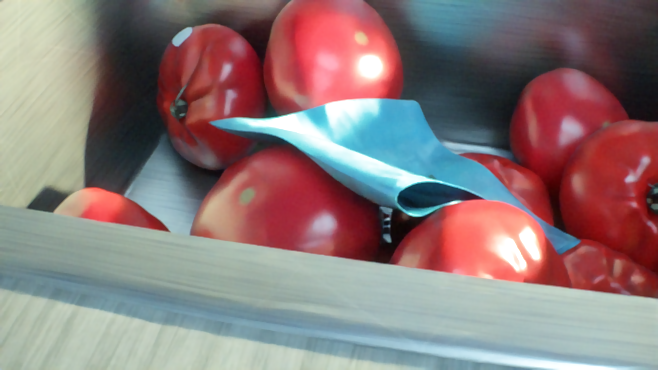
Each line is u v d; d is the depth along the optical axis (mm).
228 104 478
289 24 433
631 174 370
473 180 404
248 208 328
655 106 479
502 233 274
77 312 192
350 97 430
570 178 389
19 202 395
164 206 506
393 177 283
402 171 294
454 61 500
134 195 516
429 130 456
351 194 326
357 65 430
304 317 186
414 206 381
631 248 375
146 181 528
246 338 185
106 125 488
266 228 319
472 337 179
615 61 468
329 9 436
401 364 177
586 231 383
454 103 523
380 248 372
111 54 484
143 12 510
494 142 537
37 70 400
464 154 443
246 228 323
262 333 186
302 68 424
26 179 400
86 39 449
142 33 517
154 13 516
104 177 493
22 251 209
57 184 434
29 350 182
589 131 428
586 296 188
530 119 438
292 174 330
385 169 294
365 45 437
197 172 533
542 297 189
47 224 218
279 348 182
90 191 356
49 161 423
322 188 323
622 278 344
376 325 183
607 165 375
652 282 345
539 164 436
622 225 371
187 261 204
